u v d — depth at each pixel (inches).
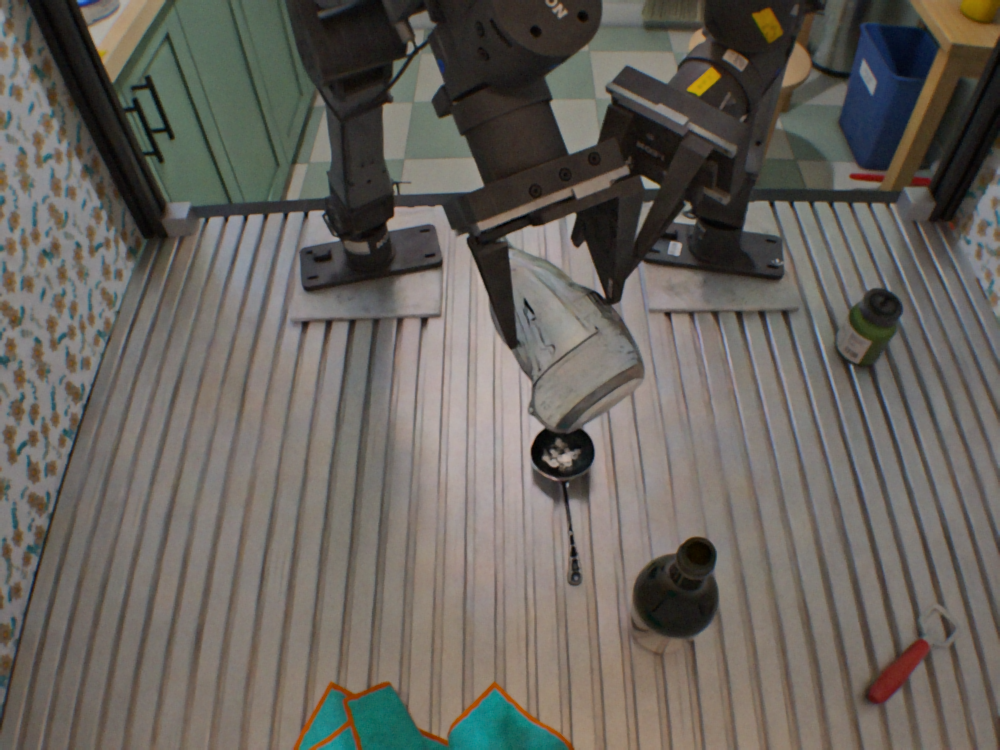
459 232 18.71
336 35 23.93
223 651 28.25
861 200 41.33
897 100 77.94
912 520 30.04
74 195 33.66
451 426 33.49
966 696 25.83
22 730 26.23
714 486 31.39
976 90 33.97
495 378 35.45
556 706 26.57
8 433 28.57
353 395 34.59
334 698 26.84
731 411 33.45
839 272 38.20
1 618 27.18
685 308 36.52
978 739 24.77
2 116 27.60
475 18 14.21
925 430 32.49
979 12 51.54
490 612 28.68
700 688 26.70
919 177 83.19
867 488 31.00
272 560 30.11
